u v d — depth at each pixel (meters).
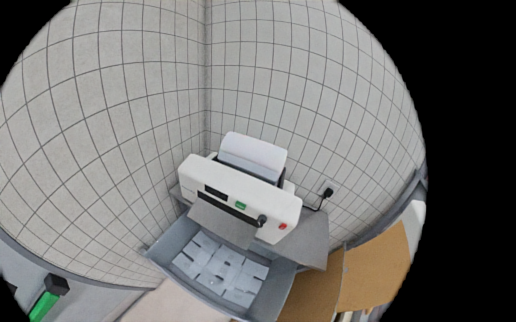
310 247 0.317
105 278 0.341
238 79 0.360
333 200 0.366
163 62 0.250
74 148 0.175
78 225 0.225
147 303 0.744
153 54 0.211
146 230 0.513
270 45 0.209
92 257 0.278
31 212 0.087
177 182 0.584
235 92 0.401
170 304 0.772
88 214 0.252
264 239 0.355
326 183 0.357
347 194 0.304
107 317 0.403
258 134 0.457
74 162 0.185
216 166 0.389
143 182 0.408
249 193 0.320
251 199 0.310
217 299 0.582
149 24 0.130
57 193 0.158
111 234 0.345
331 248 0.464
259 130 0.444
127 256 0.447
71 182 0.190
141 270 0.580
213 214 0.399
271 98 0.341
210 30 0.251
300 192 0.471
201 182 0.374
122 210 0.365
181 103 0.396
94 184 0.252
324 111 0.244
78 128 0.166
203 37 0.278
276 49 0.209
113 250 0.366
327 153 0.310
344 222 0.352
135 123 0.293
